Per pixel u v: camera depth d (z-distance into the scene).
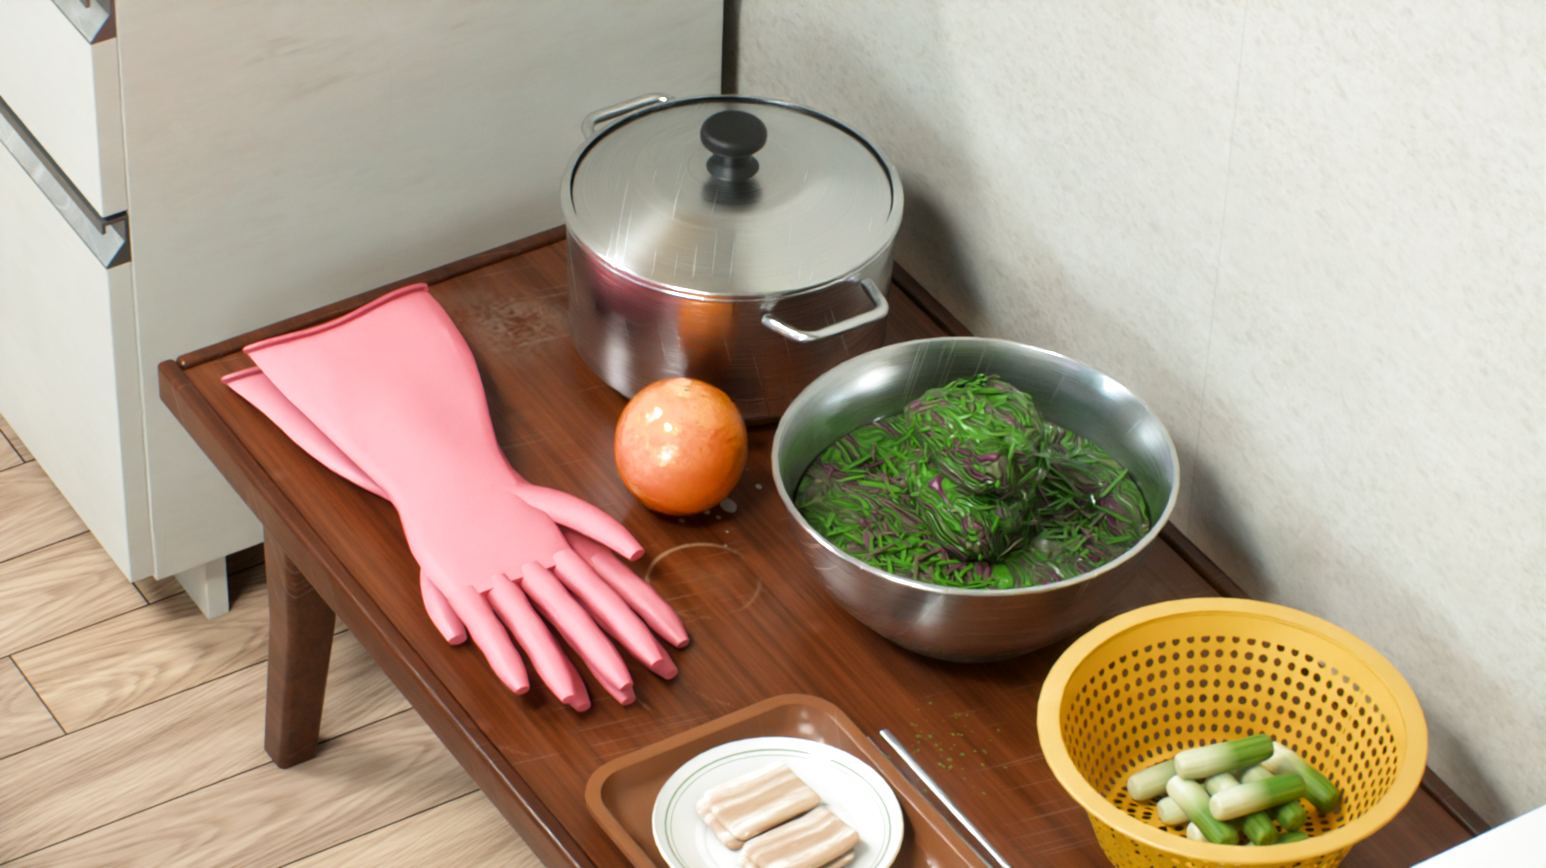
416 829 2.912
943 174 2.848
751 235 2.689
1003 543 2.565
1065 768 2.405
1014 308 2.826
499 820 2.921
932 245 2.891
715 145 2.703
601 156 2.759
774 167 2.733
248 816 2.915
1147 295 2.684
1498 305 2.379
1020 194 2.774
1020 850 2.478
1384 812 2.386
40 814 2.909
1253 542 2.671
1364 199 2.455
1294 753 2.507
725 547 2.667
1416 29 2.362
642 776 2.499
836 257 2.693
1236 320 2.608
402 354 2.743
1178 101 2.585
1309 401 2.569
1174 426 2.706
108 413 2.914
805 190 2.718
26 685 3.004
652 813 2.487
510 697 2.560
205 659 3.031
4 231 2.983
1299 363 2.565
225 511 2.998
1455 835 2.496
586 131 2.814
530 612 2.568
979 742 2.544
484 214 2.975
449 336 2.756
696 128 2.764
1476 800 2.551
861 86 2.903
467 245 2.982
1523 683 2.473
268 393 2.745
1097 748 2.496
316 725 2.937
